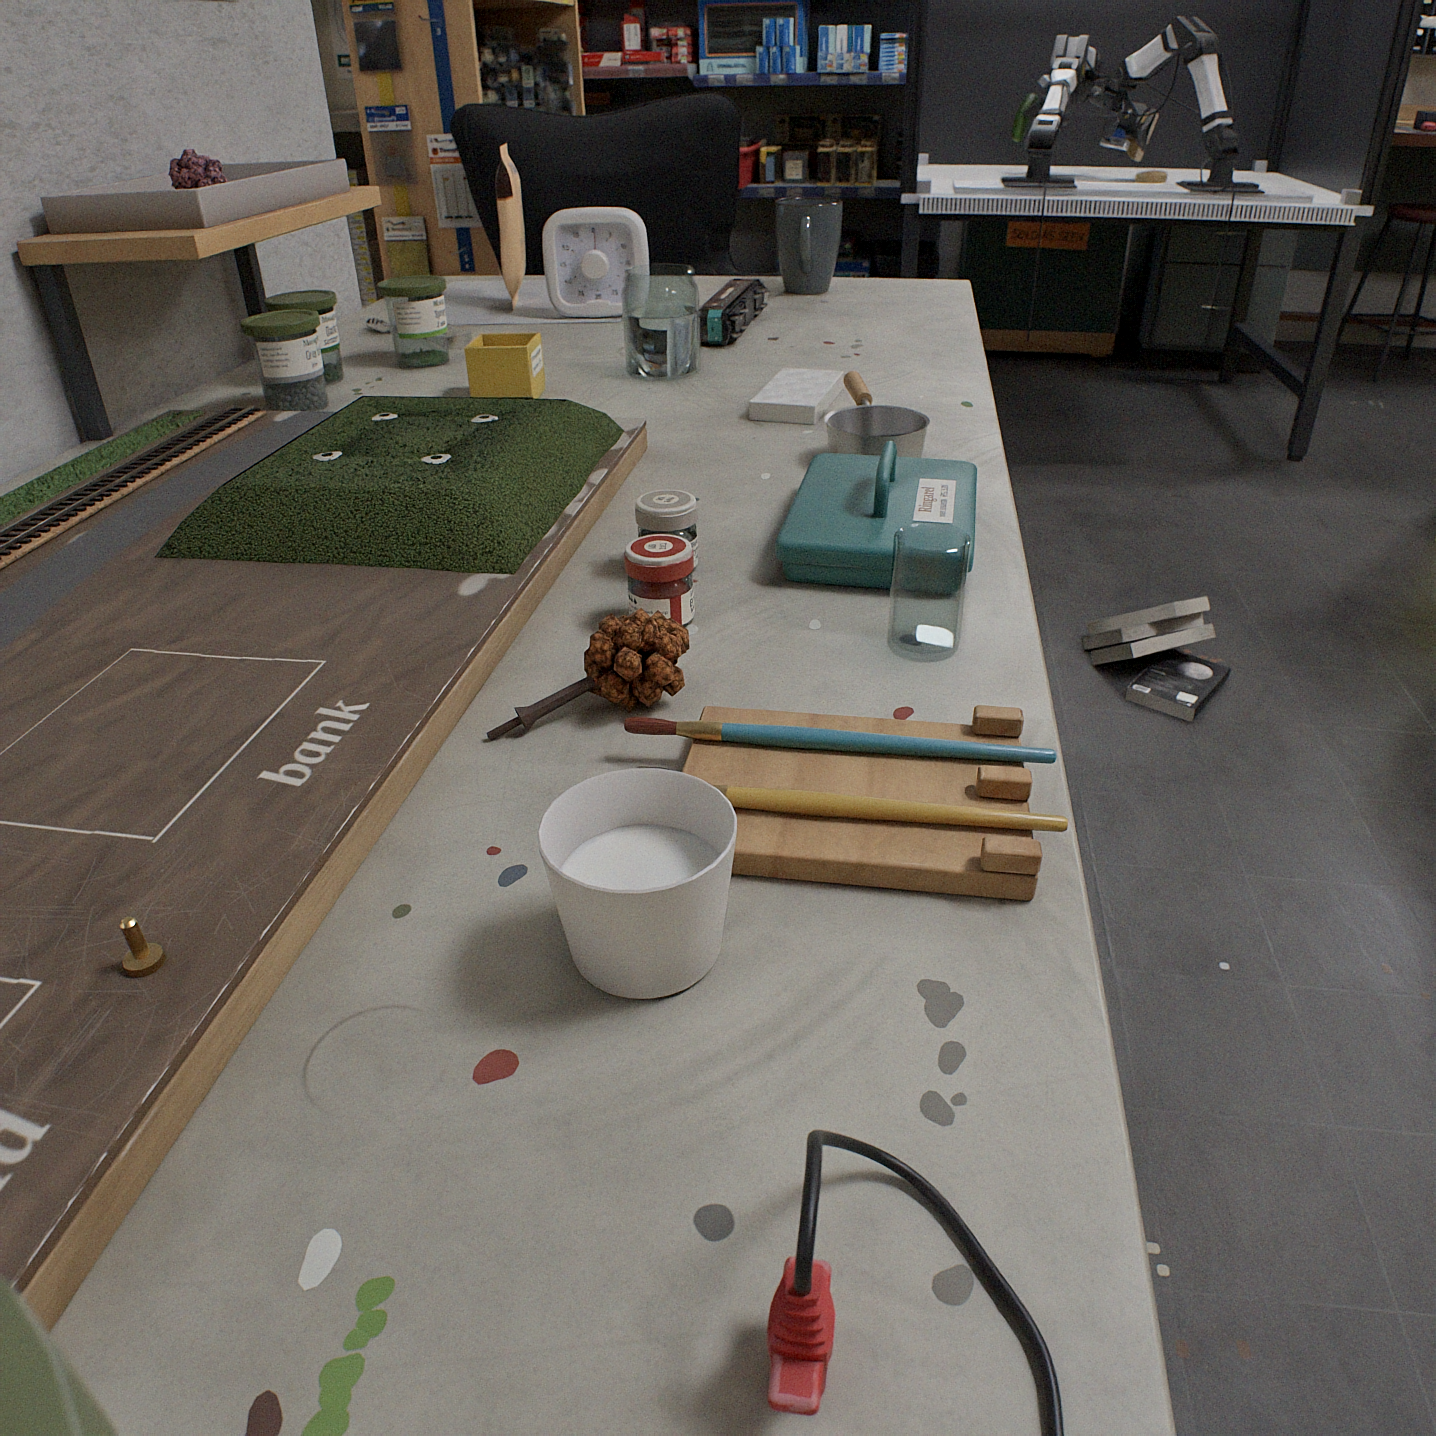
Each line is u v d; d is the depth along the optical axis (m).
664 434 0.826
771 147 4.127
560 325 1.172
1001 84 3.499
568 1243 0.266
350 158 2.649
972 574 0.598
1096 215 2.820
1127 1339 0.241
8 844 0.369
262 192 0.835
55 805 0.389
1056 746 0.452
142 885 0.350
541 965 0.349
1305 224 2.777
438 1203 0.276
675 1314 0.250
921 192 2.892
